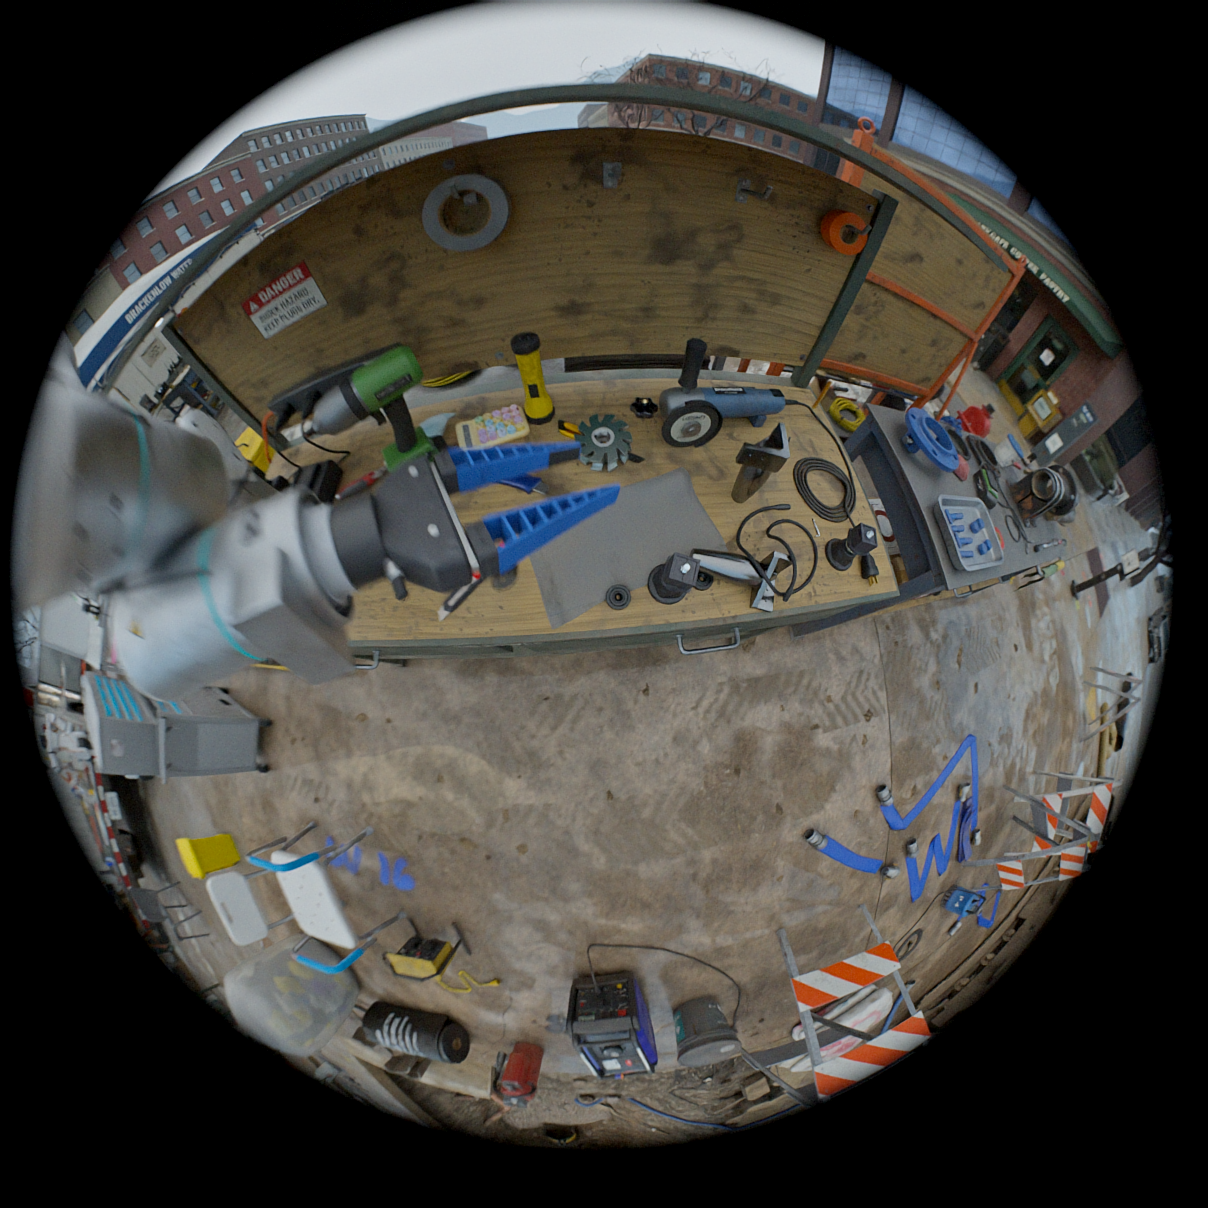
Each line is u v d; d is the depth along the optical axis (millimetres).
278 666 1184
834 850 956
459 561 179
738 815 1084
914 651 1256
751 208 298
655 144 211
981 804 823
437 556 174
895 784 1030
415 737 1232
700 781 1150
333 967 372
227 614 112
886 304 741
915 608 1334
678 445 606
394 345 516
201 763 688
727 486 583
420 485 202
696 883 982
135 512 55
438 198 242
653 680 1302
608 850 1062
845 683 1242
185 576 91
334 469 594
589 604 515
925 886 712
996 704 1051
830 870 919
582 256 415
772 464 437
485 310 499
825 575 519
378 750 1205
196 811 887
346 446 664
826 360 1096
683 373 503
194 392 1938
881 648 1281
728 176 248
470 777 1176
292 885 603
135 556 62
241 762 951
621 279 464
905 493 652
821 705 1219
